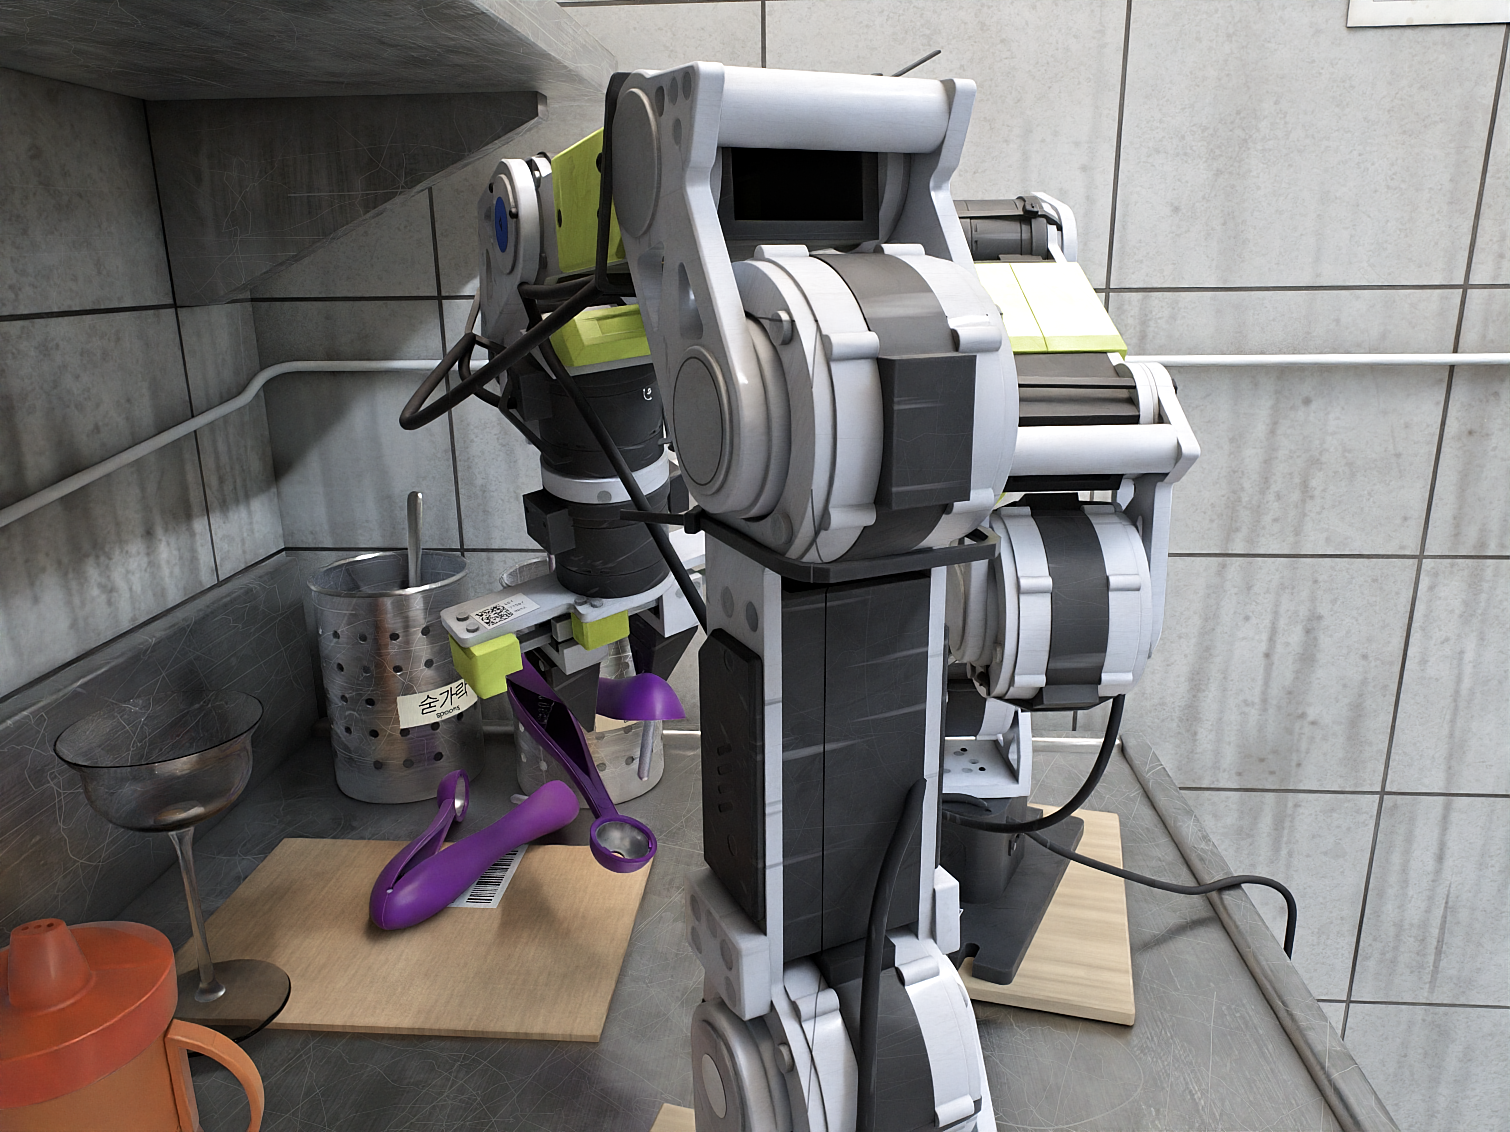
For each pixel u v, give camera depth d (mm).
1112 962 580
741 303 255
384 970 591
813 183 319
